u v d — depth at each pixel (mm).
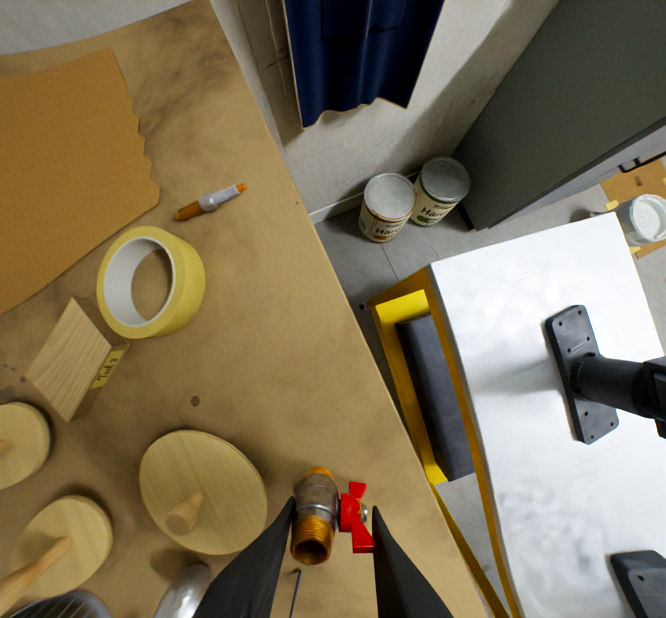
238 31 231
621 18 304
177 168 167
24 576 121
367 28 251
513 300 224
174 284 137
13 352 159
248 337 159
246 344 159
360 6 222
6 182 166
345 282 927
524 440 216
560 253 227
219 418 156
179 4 194
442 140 694
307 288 161
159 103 171
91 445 154
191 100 171
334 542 150
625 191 949
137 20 193
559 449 215
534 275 226
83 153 168
